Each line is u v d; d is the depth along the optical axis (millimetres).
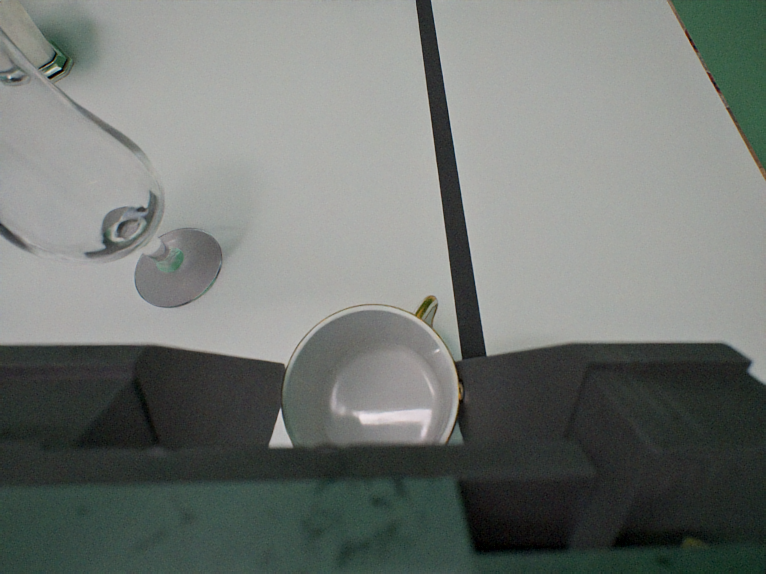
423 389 177
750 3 221
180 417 62
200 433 70
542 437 67
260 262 220
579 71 262
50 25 332
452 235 217
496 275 206
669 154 229
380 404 176
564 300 197
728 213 210
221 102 277
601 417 50
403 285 207
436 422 170
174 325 208
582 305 195
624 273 201
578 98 252
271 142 257
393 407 175
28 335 212
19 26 267
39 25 333
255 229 230
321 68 283
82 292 221
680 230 208
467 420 117
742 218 208
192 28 315
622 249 206
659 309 192
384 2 310
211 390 74
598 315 193
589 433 53
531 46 276
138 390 51
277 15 313
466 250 213
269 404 118
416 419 172
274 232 228
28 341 211
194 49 304
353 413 175
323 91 273
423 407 174
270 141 257
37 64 290
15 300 222
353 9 309
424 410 173
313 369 154
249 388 98
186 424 64
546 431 65
